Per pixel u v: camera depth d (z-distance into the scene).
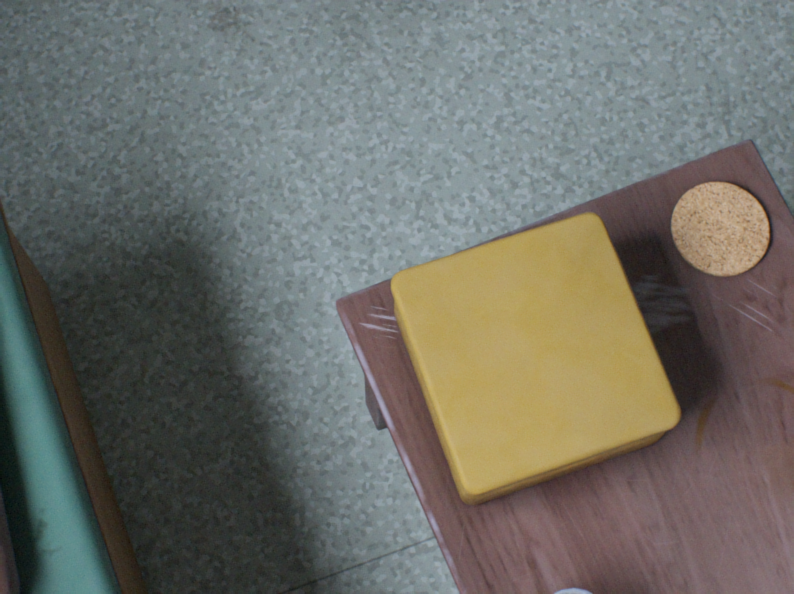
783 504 1.323
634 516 1.320
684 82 1.860
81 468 1.326
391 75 1.859
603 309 1.288
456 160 1.822
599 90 1.855
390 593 1.652
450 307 1.288
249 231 1.791
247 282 1.770
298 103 1.846
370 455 1.703
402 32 1.879
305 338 1.748
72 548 1.247
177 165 1.818
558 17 1.889
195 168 1.817
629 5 1.896
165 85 1.854
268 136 1.831
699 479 1.331
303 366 1.737
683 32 1.884
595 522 1.318
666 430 1.264
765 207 1.417
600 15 1.890
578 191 1.810
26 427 1.281
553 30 1.882
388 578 1.658
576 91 1.854
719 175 1.427
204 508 1.682
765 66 1.869
